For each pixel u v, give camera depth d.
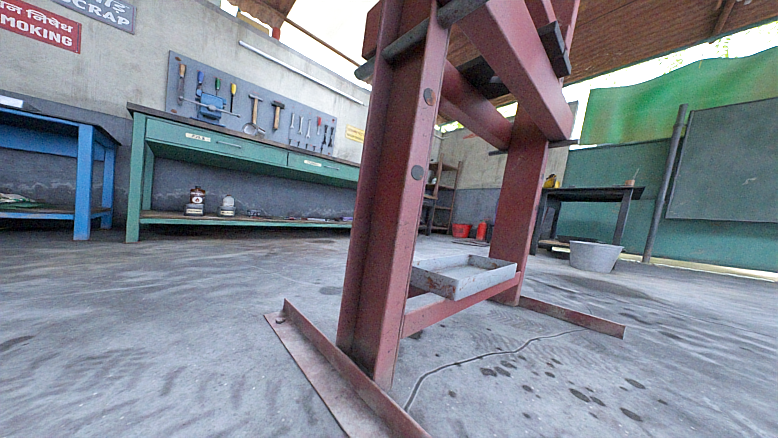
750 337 0.596
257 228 2.040
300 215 2.289
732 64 1.818
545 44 0.379
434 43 0.259
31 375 0.288
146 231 1.440
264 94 1.895
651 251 1.916
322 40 2.098
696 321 0.680
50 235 1.093
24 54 1.168
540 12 0.499
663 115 2.063
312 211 2.369
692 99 1.938
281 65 1.961
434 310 0.354
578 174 2.416
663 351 0.484
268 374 0.324
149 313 0.461
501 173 2.946
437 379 0.343
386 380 0.298
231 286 0.642
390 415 0.254
